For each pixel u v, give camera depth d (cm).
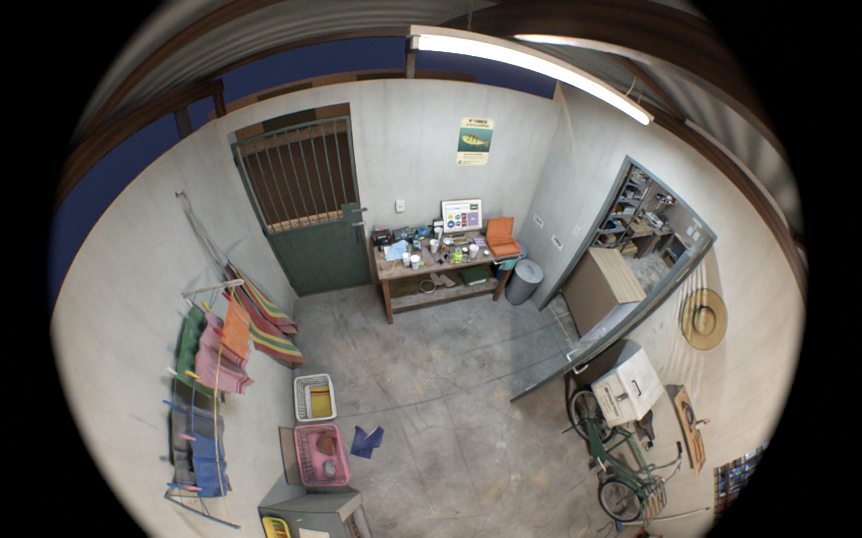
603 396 127.1
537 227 254.3
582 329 238.3
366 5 43.7
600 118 129.1
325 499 111.8
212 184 109.6
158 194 57.4
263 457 103.3
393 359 230.0
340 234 221.4
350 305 269.4
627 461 122.0
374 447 169.6
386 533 113.6
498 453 169.3
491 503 135.8
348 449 166.2
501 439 178.5
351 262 253.6
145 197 47.9
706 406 58.6
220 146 112.7
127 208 36.3
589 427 151.1
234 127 110.0
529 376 221.0
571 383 213.0
